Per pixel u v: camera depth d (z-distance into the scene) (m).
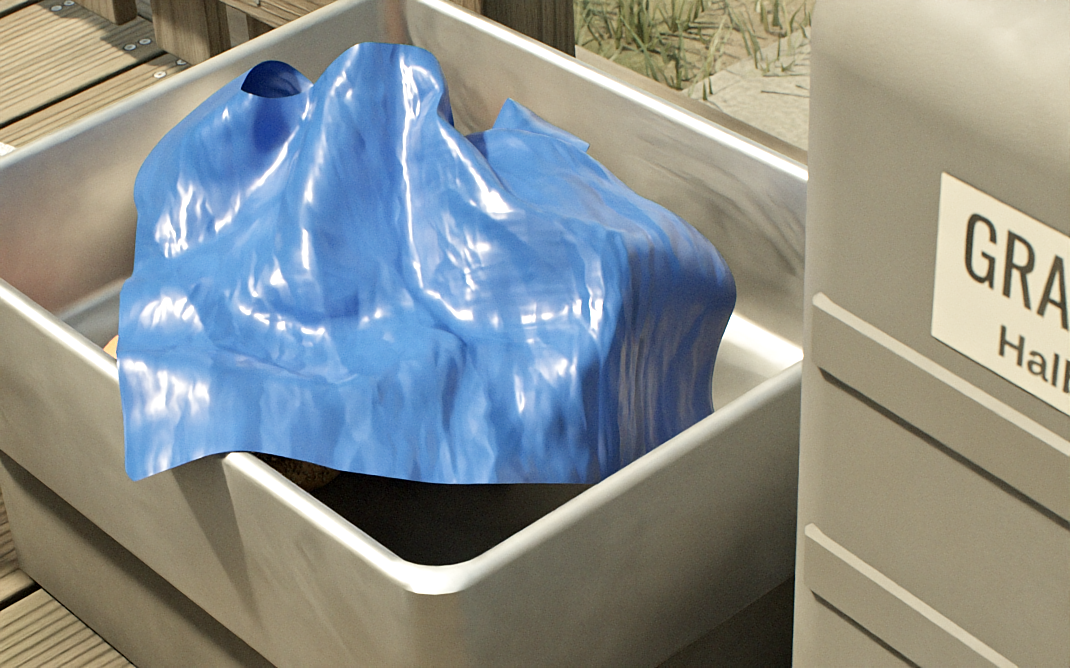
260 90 1.213
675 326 1.095
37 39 1.803
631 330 1.063
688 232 1.107
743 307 1.192
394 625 0.939
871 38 0.737
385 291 1.092
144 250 1.153
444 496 1.114
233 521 1.012
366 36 1.310
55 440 1.128
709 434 0.972
